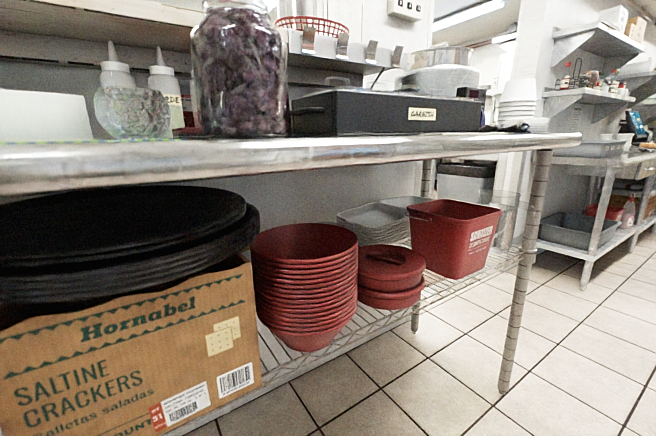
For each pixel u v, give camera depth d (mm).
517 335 1108
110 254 328
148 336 369
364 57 836
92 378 345
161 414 401
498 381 1193
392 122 599
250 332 451
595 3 2121
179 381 405
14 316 371
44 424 329
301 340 516
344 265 505
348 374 1306
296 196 1095
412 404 1156
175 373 399
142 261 328
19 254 302
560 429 1049
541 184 953
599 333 1543
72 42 645
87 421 352
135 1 539
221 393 446
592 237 1857
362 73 1063
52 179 252
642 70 2390
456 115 709
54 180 253
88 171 264
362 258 745
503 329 1587
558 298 1873
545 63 1908
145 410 388
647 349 1426
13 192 244
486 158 2326
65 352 325
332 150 404
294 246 633
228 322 427
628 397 1170
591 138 2653
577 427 1055
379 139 458
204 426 1083
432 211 975
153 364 380
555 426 1060
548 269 2273
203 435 1050
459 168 2619
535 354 1405
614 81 2120
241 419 1107
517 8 3524
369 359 1392
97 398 352
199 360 414
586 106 2431
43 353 314
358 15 1077
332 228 633
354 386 1244
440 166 2778
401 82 1043
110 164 272
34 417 322
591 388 1214
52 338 315
